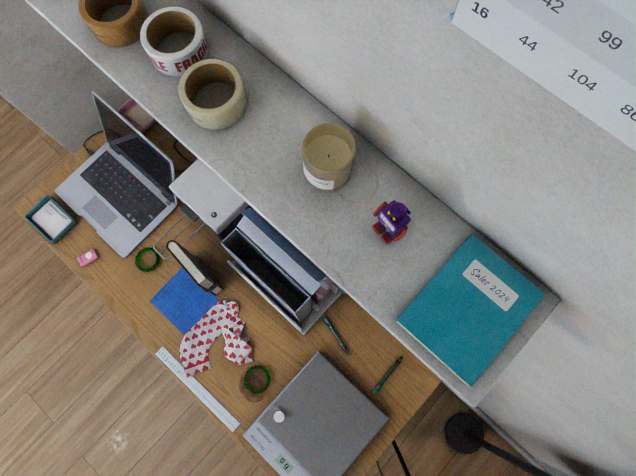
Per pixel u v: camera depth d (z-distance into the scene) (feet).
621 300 1.791
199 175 4.164
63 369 6.595
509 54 1.271
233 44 2.505
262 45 2.407
